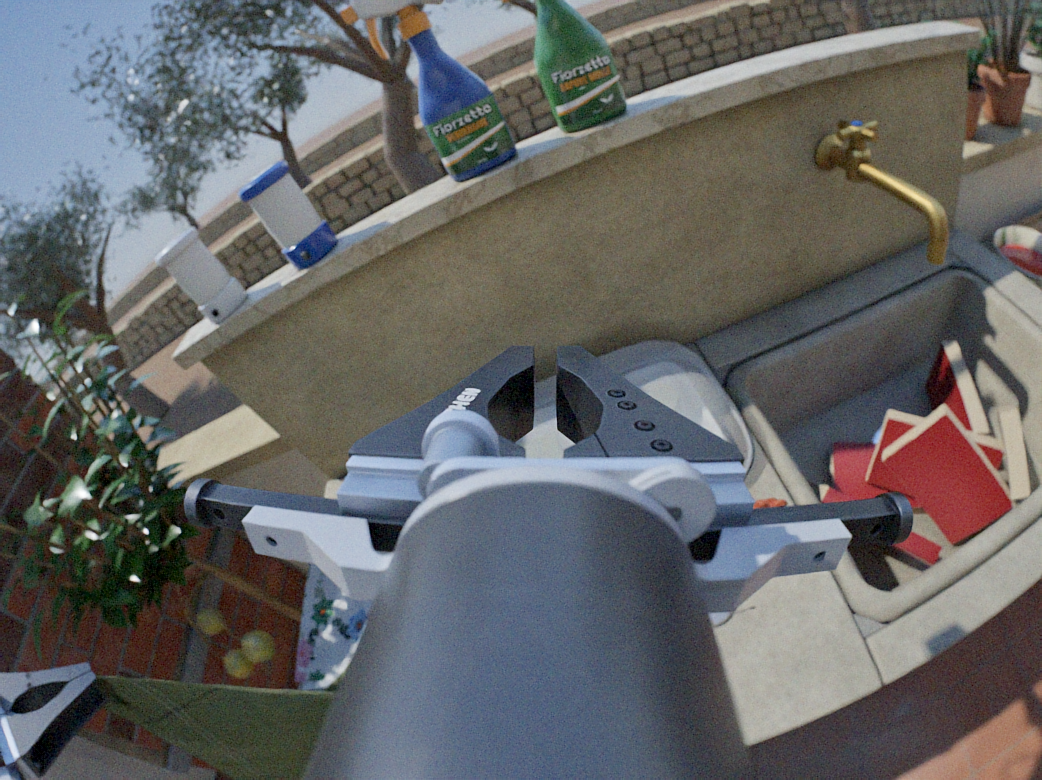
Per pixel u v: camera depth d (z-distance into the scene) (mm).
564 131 441
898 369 596
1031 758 326
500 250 529
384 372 636
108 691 202
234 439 847
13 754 106
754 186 494
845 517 78
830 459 578
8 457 514
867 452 535
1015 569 240
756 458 484
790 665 319
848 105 417
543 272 556
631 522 58
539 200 491
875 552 461
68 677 179
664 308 611
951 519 392
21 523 498
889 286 541
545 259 543
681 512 69
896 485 466
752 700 314
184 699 240
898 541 76
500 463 75
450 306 575
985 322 456
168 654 670
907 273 538
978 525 361
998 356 441
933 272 516
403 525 89
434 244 515
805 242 553
